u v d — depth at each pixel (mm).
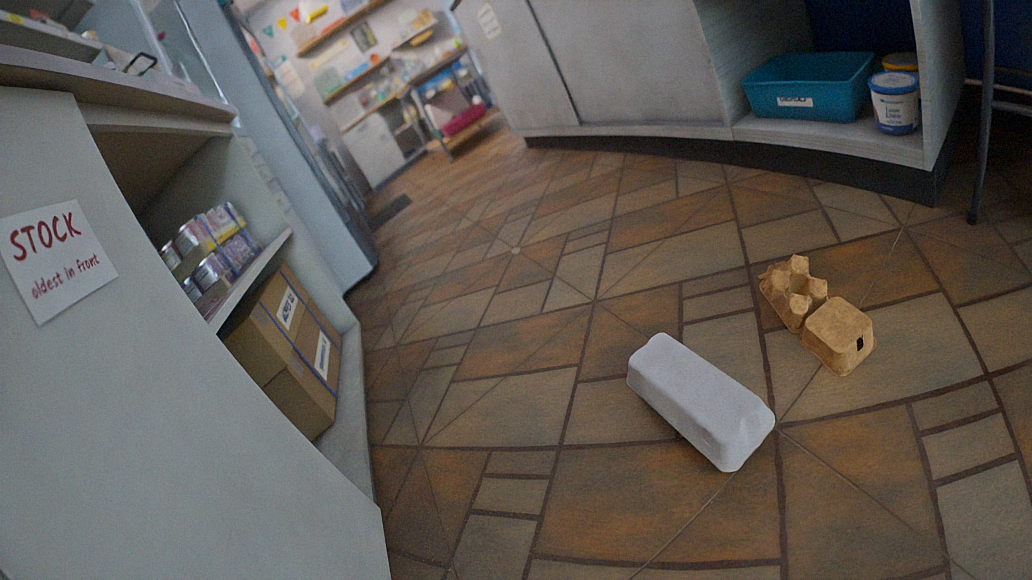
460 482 722
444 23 5077
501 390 865
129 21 731
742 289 714
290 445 493
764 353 588
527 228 1456
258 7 3889
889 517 314
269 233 1147
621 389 700
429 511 702
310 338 1056
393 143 4896
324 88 4676
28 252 165
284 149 1665
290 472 454
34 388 141
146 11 782
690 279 814
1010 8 336
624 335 798
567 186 1575
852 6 793
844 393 458
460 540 622
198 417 337
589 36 1231
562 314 959
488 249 1496
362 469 726
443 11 5012
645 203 1155
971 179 511
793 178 869
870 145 594
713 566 408
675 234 962
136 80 423
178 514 240
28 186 174
